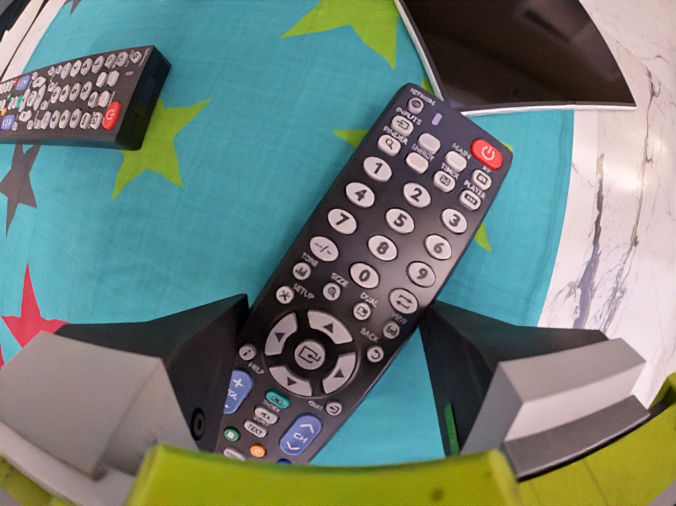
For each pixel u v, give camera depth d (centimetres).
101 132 10.4
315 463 11.5
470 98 11.2
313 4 12.4
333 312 9.7
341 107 12.1
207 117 12.3
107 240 12.0
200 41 12.4
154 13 12.8
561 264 11.5
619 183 11.5
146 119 11.9
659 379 10.7
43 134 10.6
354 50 12.2
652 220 11.3
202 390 6.6
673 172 11.2
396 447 11.4
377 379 9.6
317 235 10.0
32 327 12.1
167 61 11.9
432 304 9.7
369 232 9.7
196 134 12.3
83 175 12.5
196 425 5.9
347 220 9.7
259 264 11.9
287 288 9.7
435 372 8.4
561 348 5.4
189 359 6.1
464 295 11.6
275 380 9.6
